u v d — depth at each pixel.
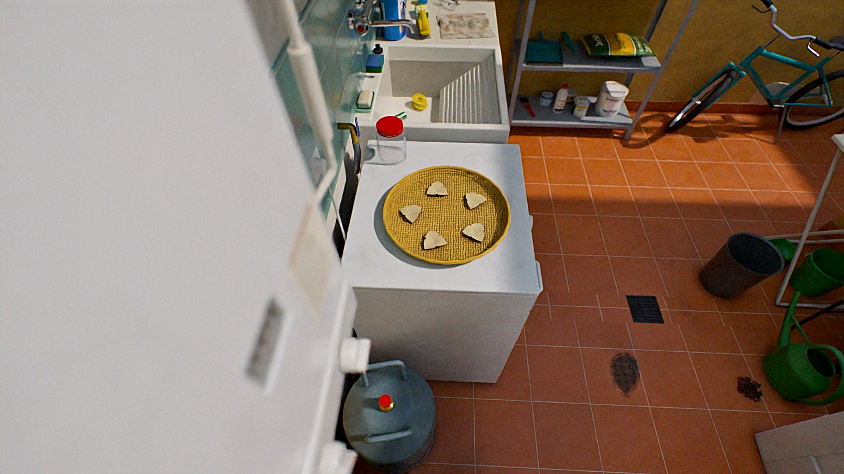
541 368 1.718
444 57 1.738
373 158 1.298
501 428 1.572
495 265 1.044
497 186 1.170
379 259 1.055
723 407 1.620
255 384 0.267
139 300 0.160
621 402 1.632
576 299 1.922
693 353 1.758
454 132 1.380
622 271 2.020
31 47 0.115
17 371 0.114
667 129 2.564
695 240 2.140
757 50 2.194
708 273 1.915
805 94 2.527
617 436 1.555
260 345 0.306
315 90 0.452
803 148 2.598
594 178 2.429
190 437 0.196
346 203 1.367
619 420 1.590
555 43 2.329
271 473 0.295
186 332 0.191
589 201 2.313
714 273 1.872
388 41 1.750
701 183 2.403
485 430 1.568
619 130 2.713
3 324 0.110
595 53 2.217
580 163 2.511
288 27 0.397
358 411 1.156
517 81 2.335
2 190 0.109
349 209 1.413
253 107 0.248
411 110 1.845
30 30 0.115
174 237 0.180
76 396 0.133
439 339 1.282
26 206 0.116
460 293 1.016
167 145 0.173
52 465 0.126
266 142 0.267
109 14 0.141
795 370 1.564
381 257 1.059
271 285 0.284
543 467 1.490
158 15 0.164
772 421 1.588
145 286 0.163
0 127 0.108
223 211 0.219
